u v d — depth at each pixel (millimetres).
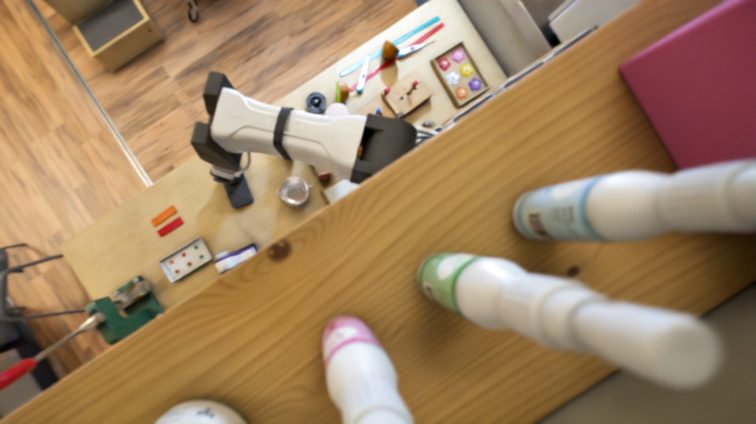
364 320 156
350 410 83
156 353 157
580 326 69
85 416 158
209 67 1518
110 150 1524
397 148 258
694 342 54
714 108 131
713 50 122
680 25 154
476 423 156
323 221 156
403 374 156
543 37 611
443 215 156
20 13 1525
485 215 156
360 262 156
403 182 156
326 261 156
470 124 155
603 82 155
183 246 725
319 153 271
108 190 1525
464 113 519
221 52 1517
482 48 731
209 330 157
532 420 156
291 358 157
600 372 155
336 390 102
